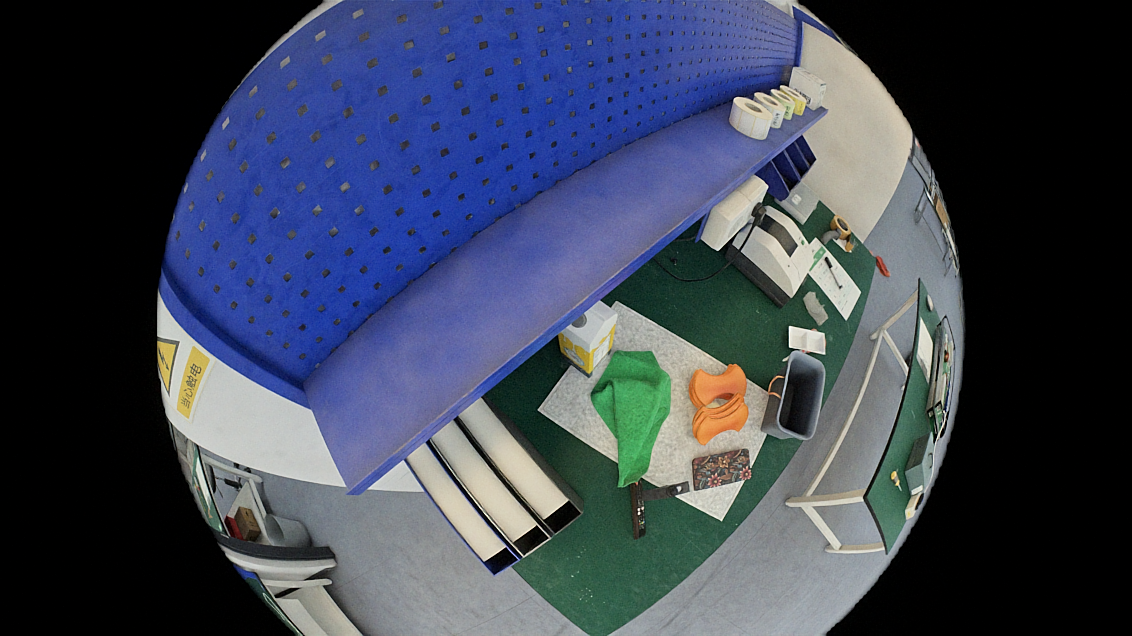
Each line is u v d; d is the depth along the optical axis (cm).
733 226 52.6
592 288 42.0
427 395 37.6
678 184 49.3
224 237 17.6
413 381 38.4
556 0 23.3
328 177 24.9
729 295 94.1
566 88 36.6
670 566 64.5
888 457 66.8
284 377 34.6
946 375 57.1
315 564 106.6
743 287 94.9
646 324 91.5
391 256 38.7
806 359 69.9
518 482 48.8
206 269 16.8
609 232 45.6
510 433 51.4
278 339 31.5
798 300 91.8
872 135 69.2
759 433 76.1
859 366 155.5
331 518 139.5
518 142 39.4
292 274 28.5
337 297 36.0
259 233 21.7
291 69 11.8
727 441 76.4
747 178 52.1
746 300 93.0
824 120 93.1
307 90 15.6
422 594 122.5
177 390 16.8
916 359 79.7
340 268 33.7
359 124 23.2
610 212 47.2
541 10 23.9
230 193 15.4
